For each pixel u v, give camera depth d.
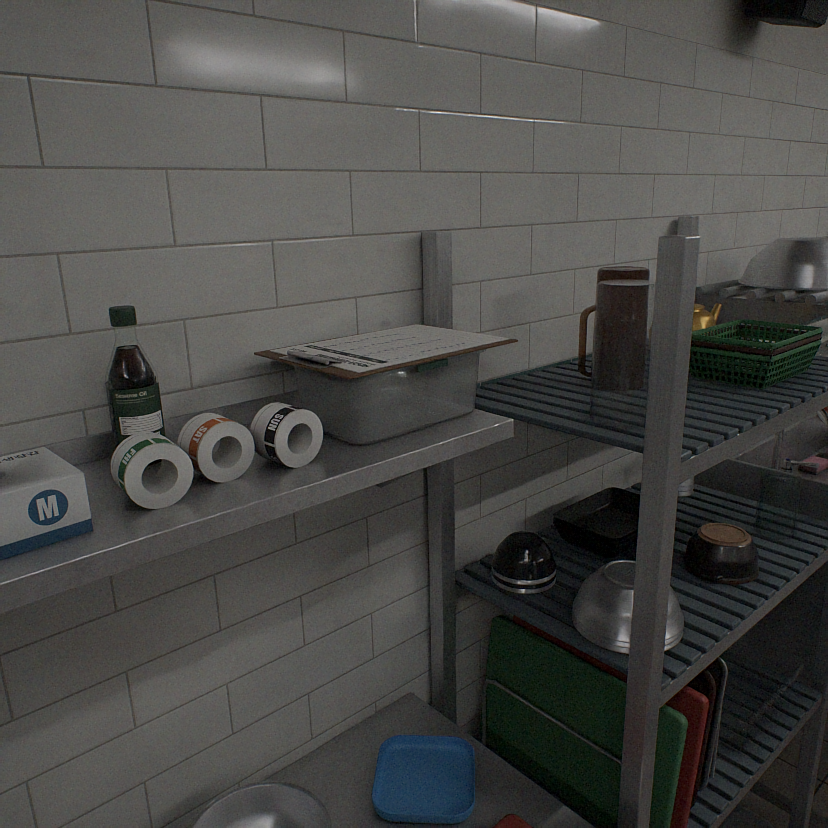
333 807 1.184
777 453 2.306
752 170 2.006
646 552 1.009
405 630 1.420
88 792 1.034
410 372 1.291
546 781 1.458
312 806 1.100
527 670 1.477
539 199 1.432
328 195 1.103
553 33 1.364
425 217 1.242
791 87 2.064
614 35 1.486
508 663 1.516
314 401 1.153
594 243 1.583
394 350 1.017
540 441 1.595
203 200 0.974
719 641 1.218
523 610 1.307
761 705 1.682
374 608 1.350
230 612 1.136
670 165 1.723
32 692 0.951
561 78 1.404
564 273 1.533
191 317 0.995
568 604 1.333
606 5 1.450
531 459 1.586
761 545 1.527
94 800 1.043
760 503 1.733
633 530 1.471
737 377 1.339
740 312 1.836
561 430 1.136
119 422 0.878
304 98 1.044
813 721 1.768
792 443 2.567
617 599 1.188
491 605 1.594
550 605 1.321
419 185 1.219
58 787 1.002
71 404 0.912
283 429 0.868
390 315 1.234
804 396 1.260
